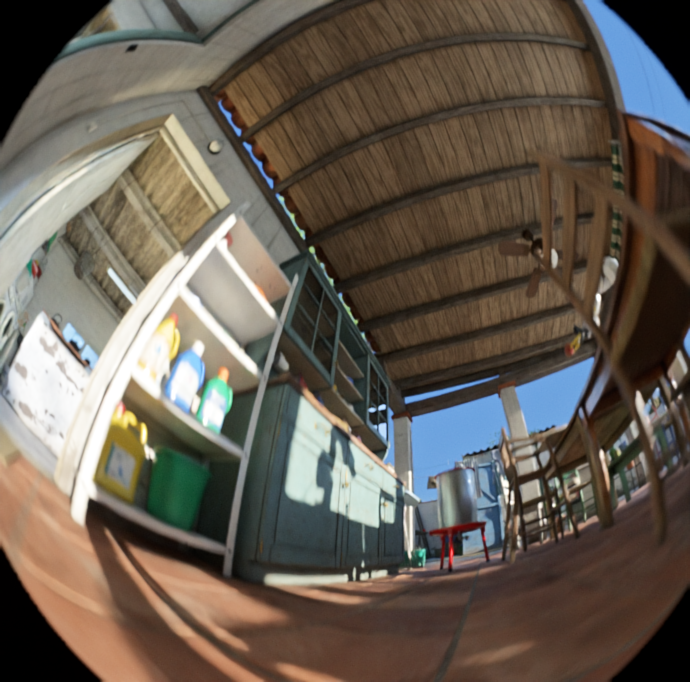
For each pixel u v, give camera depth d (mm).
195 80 1123
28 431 570
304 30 1112
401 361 4087
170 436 932
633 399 302
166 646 80
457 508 1753
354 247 2802
